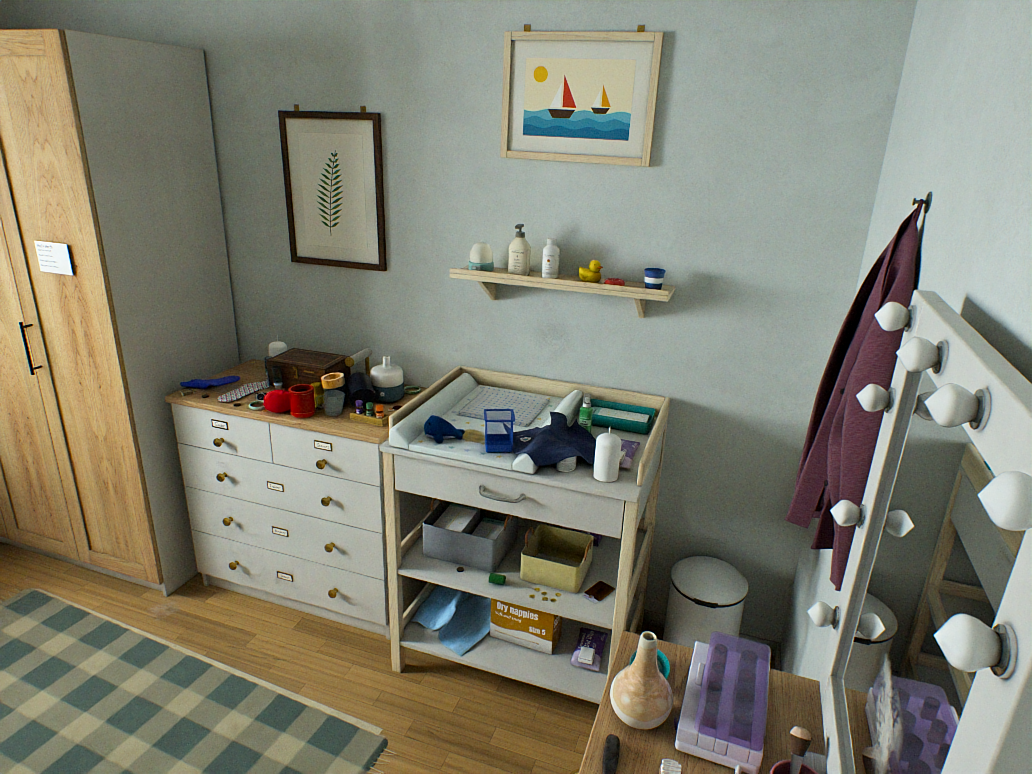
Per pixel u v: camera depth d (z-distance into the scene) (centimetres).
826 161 198.2
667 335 230.6
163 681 233.3
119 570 276.5
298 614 268.1
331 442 231.9
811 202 203.0
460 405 235.1
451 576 223.4
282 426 236.9
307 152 252.2
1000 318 86.8
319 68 241.1
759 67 196.1
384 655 249.1
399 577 228.3
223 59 252.5
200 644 251.0
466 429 216.6
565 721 224.1
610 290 214.8
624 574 196.5
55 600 269.9
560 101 216.4
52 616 261.3
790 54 192.5
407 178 243.5
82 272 230.3
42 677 232.9
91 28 267.4
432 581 222.4
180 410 251.1
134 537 267.5
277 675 238.3
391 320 265.0
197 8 249.3
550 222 231.4
